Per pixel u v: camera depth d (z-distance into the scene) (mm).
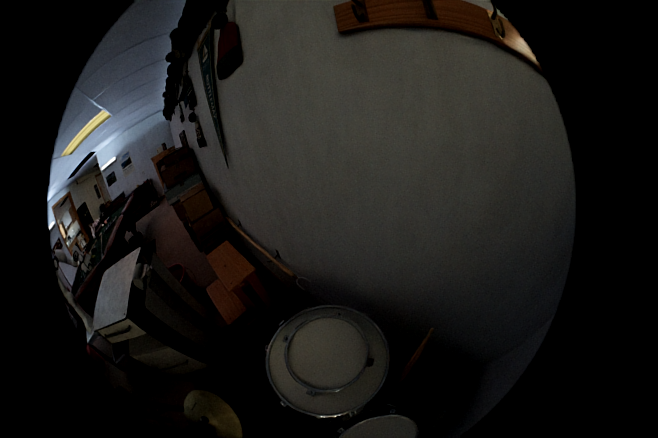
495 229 173
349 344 328
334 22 191
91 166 1527
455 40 90
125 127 1855
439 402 272
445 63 129
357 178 357
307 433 338
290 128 415
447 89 152
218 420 194
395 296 450
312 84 305
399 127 243
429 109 191
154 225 2411
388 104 234
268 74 361
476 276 228
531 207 94
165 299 455
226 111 601
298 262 816
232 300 958
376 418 178
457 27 66
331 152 370
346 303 700
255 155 601
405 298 422
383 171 307
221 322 1023
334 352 317
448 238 261
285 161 497
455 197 222
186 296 678
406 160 263
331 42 223
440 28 94
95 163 1718
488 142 140
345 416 402
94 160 1486
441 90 160
